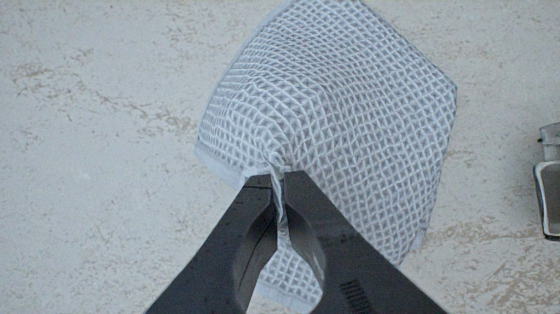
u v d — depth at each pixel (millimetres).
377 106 211
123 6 268
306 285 245
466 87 251
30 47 270
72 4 270
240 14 263
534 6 252
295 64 199
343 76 204
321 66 202
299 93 180
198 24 264
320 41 227
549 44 250
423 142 218
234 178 185
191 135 260
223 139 198
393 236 213
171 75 263
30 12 272
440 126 221
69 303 257
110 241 258
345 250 117
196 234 255
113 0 269
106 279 257
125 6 268
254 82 192
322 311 100
